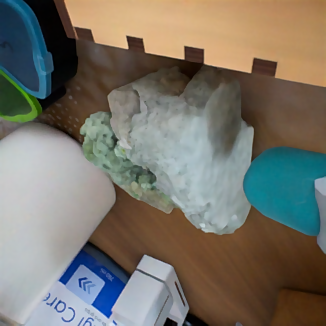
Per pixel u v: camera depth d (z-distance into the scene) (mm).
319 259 137
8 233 133
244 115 101
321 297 156
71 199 157
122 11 52
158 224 198
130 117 84
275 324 159
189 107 73
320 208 58
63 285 283
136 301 225
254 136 105
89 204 168
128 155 94
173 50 53
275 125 98
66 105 152
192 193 80
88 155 108
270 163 71
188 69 99
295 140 98
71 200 157
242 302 222
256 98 94
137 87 83
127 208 205
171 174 77
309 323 150
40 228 143
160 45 53
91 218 172
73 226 159
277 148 75
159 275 238
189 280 246
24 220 139
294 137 97
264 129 101
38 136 164
